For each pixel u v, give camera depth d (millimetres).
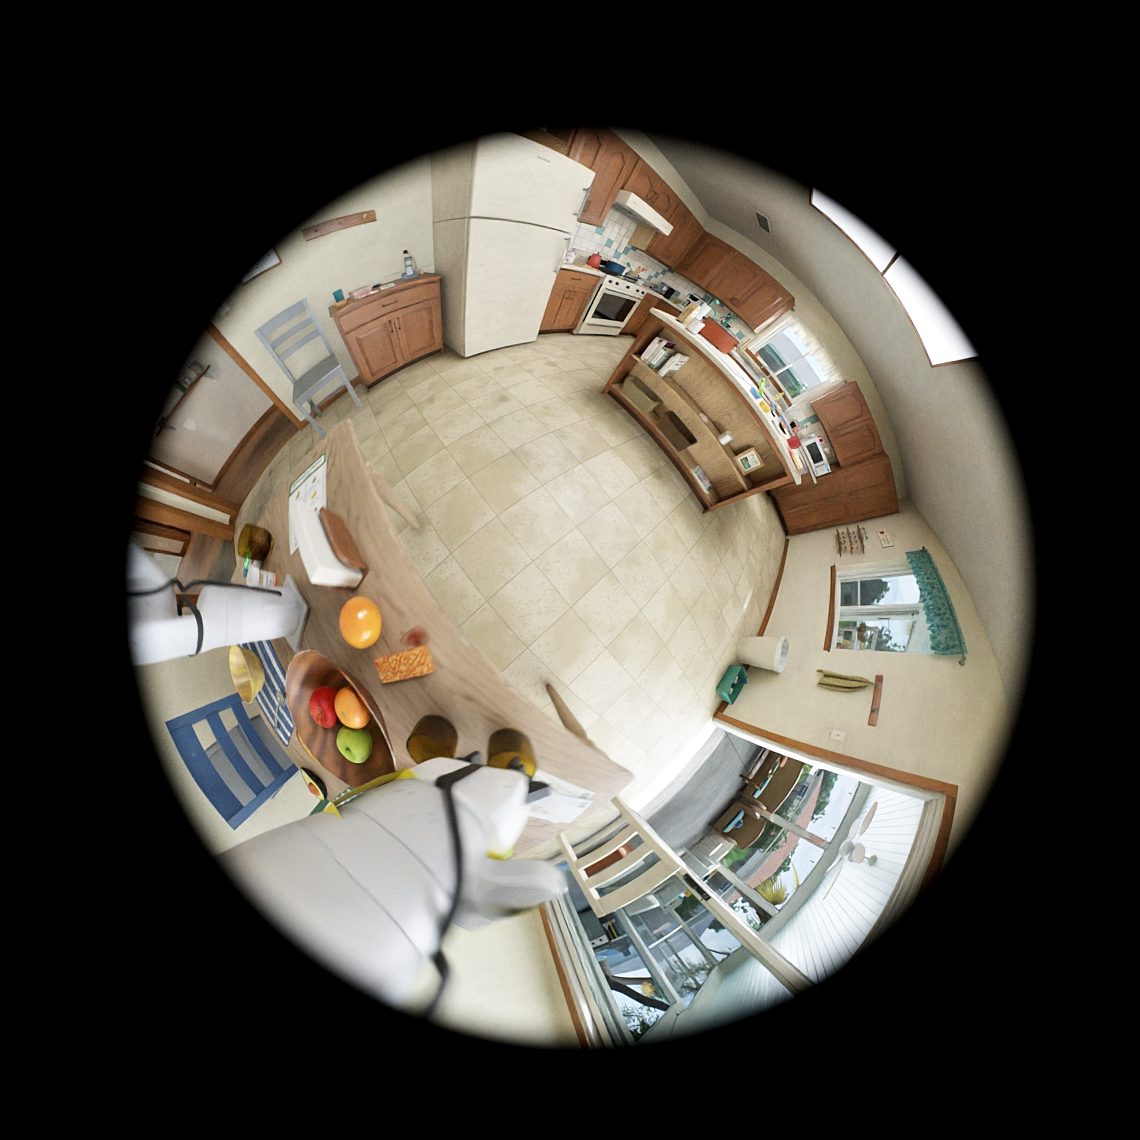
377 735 212
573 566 1164
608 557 1236
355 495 230
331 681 183
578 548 1179
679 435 1234
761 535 1988
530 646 1063
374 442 737
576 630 1148
